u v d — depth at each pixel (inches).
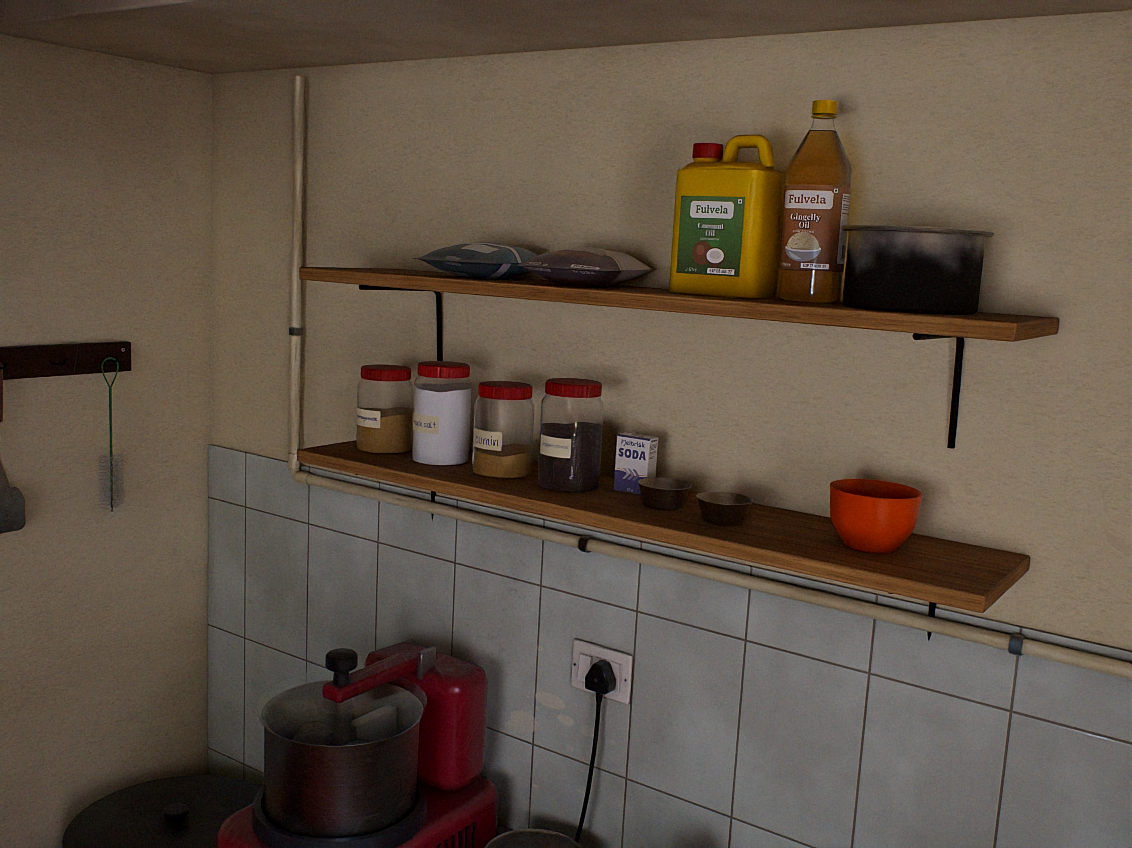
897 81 59.54
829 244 57.66
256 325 91.47
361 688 70.70
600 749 74.99
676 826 72.07
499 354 77.09
